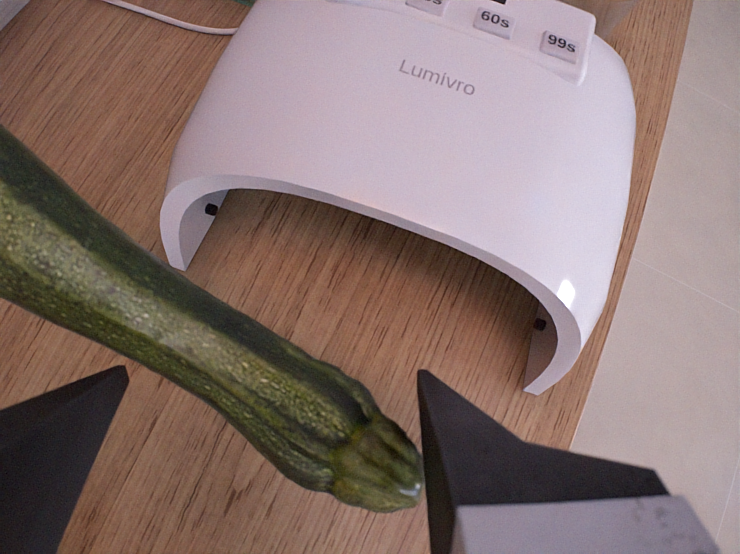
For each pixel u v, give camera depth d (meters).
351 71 0.171
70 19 0.290
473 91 0.170
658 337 1.053
